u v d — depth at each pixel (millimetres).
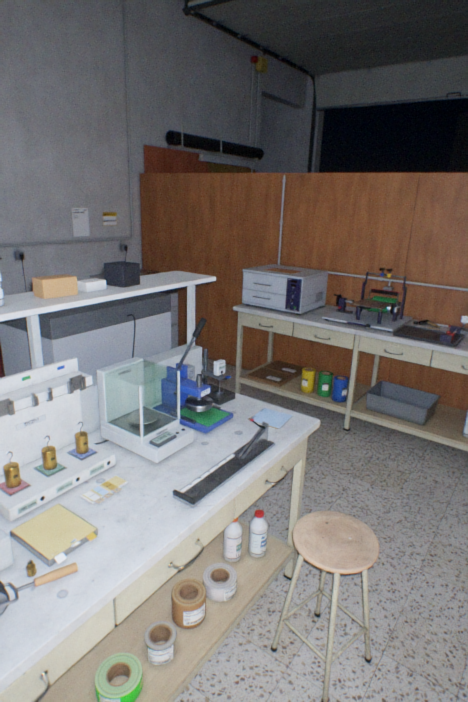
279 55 6817
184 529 1367
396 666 1925
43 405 1576
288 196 4418
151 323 2310
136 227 5603
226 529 2141
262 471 1712
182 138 5591
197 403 1983
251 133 7071
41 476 1508
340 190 4111
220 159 6456
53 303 1571
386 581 2358
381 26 5533
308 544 1724
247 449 1775
